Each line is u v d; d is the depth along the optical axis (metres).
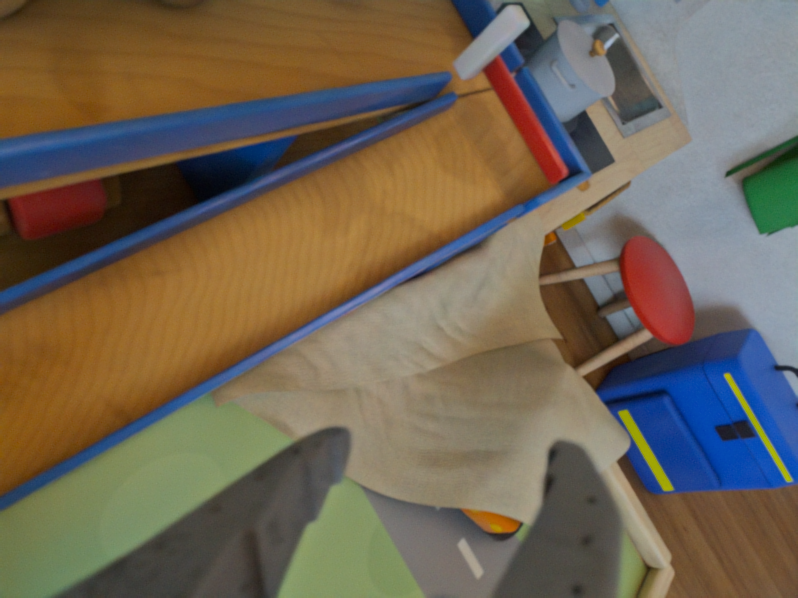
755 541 1.593
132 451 0.270
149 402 0.247
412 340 0.388
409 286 0.379
